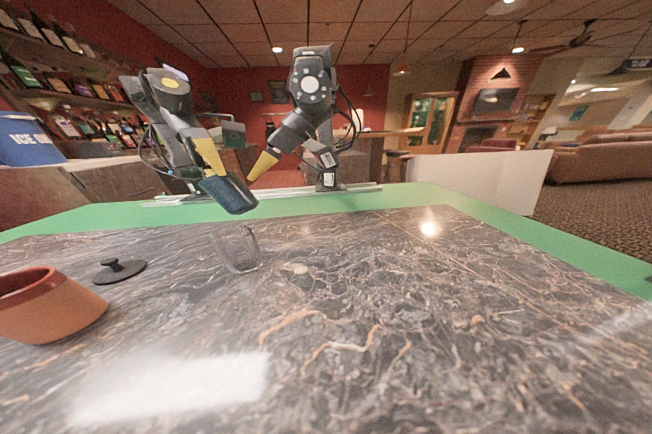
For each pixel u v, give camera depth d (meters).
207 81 4.056
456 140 5.225
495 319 0.246
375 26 2.798
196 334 0.246
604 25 3.098
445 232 0.458
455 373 0.194
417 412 0.168
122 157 1.360
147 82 0.351
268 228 0.522
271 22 2.576
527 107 5.008
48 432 0.167
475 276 0.318
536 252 0.371
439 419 0.164
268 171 5.599
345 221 0.541
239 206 0.387
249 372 0.203
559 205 2.319
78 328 0.254
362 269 0.348
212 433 0.162
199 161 0.421
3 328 0.211
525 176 1.784
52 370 0.214
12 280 0.243
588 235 1.678
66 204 1.093
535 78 4.800
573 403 0.169
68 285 0.247
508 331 0.231
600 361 0.198
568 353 0.206
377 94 4.687
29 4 1.322
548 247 0.386
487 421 0.161
